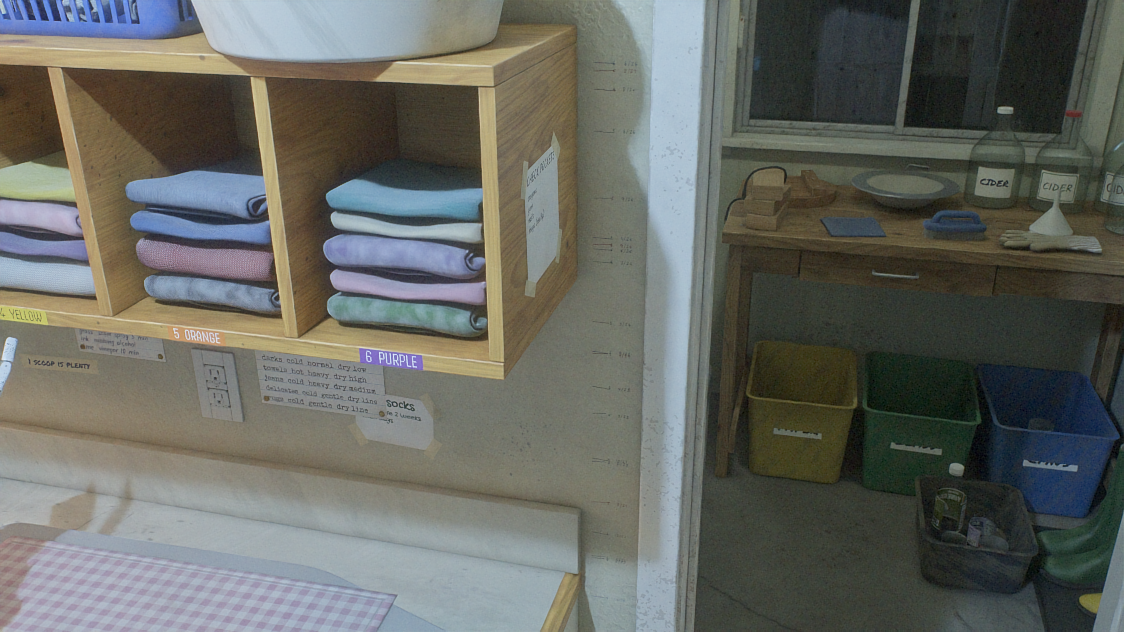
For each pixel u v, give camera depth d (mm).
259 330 1052
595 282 1233
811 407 3111
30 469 1612
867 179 3163
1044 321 3377
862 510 3088
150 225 1060
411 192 1050
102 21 1019
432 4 867
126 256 1100
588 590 1426
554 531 1376
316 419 1438
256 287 1072
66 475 1595
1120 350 3347
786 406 3132
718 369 3775
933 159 3268
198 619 1188
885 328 3536
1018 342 3428
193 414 1498
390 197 1025
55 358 1528
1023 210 3078
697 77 1087
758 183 2891
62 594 1233
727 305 3021
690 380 1250
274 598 1221
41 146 1261
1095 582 2723
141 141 1105
